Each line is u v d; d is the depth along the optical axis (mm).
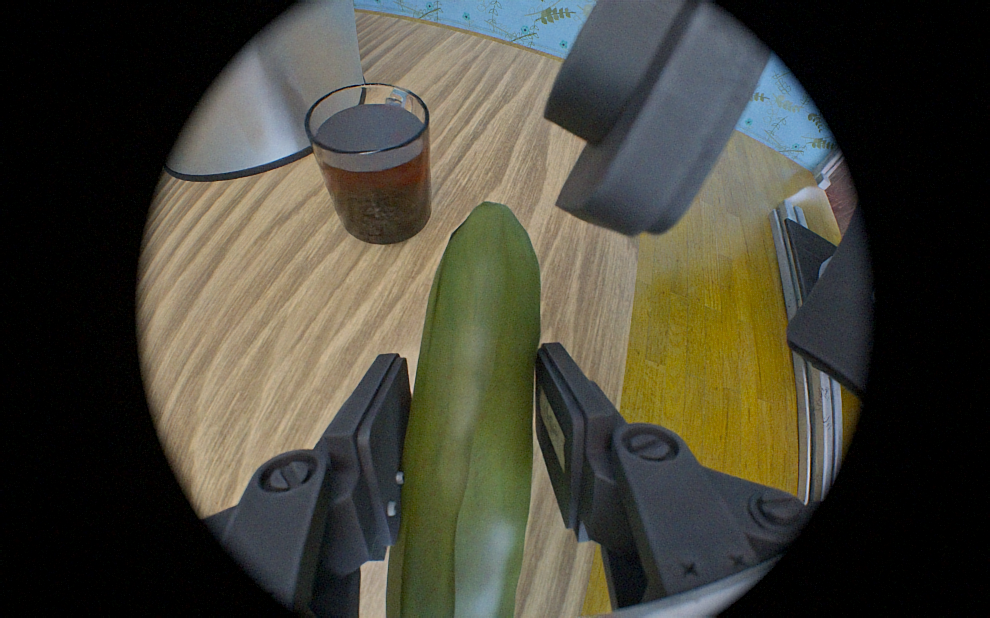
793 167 456
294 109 251
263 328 213
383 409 65
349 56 277
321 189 275
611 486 51
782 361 277
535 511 192
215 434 178
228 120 220
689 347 266
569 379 70
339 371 210
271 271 233
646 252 306
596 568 183
